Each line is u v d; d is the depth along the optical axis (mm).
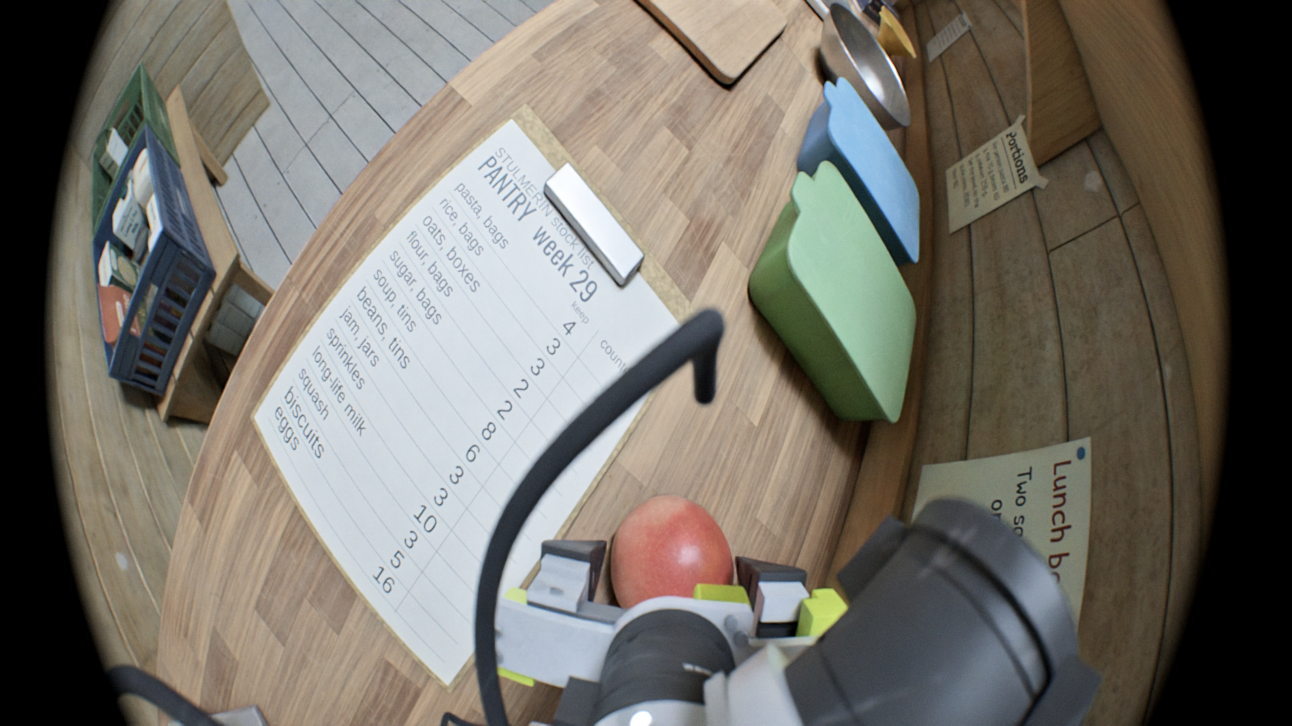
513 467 231
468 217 249
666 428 282
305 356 186
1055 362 182
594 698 94
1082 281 165
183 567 98
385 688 167
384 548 188
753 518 296
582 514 247
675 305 300
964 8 561
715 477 289
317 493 174
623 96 327
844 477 345
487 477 224
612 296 279
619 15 350
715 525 215
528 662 128
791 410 331
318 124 949
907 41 645
